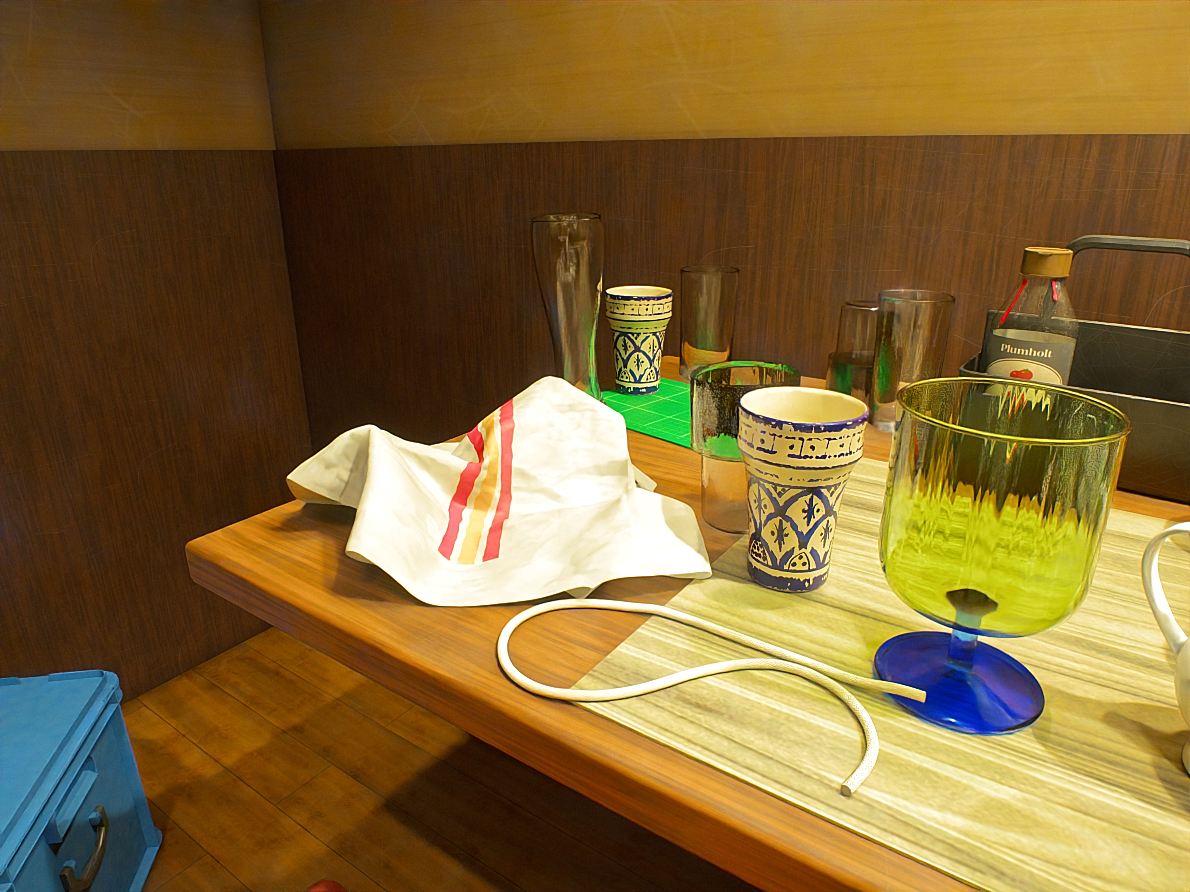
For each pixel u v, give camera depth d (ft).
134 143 4.459
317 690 5.171
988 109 2.779
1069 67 2.603
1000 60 2.713
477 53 4.011
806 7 3.034
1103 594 1.611
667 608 1.540
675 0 3.329
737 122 3.329
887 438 2.555
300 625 1.633
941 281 2.992
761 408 1.677
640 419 2.728
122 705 5.010
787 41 3.113
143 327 4.675
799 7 3.049
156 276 4.678
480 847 3.972
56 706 3.433
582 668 1.398
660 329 2.918
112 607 4.844
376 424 5.321
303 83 4.847
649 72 3.495
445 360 4.738
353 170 4.731
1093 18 2.526
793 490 1.525
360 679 5.285
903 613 1.550
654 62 3.467
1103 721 1.241
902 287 3.083
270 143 5.153
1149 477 2.077
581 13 3.604
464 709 1.370
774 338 3.462
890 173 2.986
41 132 4.065
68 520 4.530
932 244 2.973
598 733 1.237
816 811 1.075
